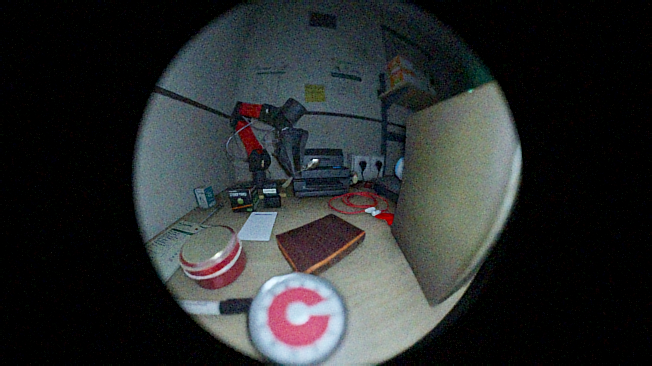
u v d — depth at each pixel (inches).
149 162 3.95
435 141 4.15
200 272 2.50
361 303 3.49
